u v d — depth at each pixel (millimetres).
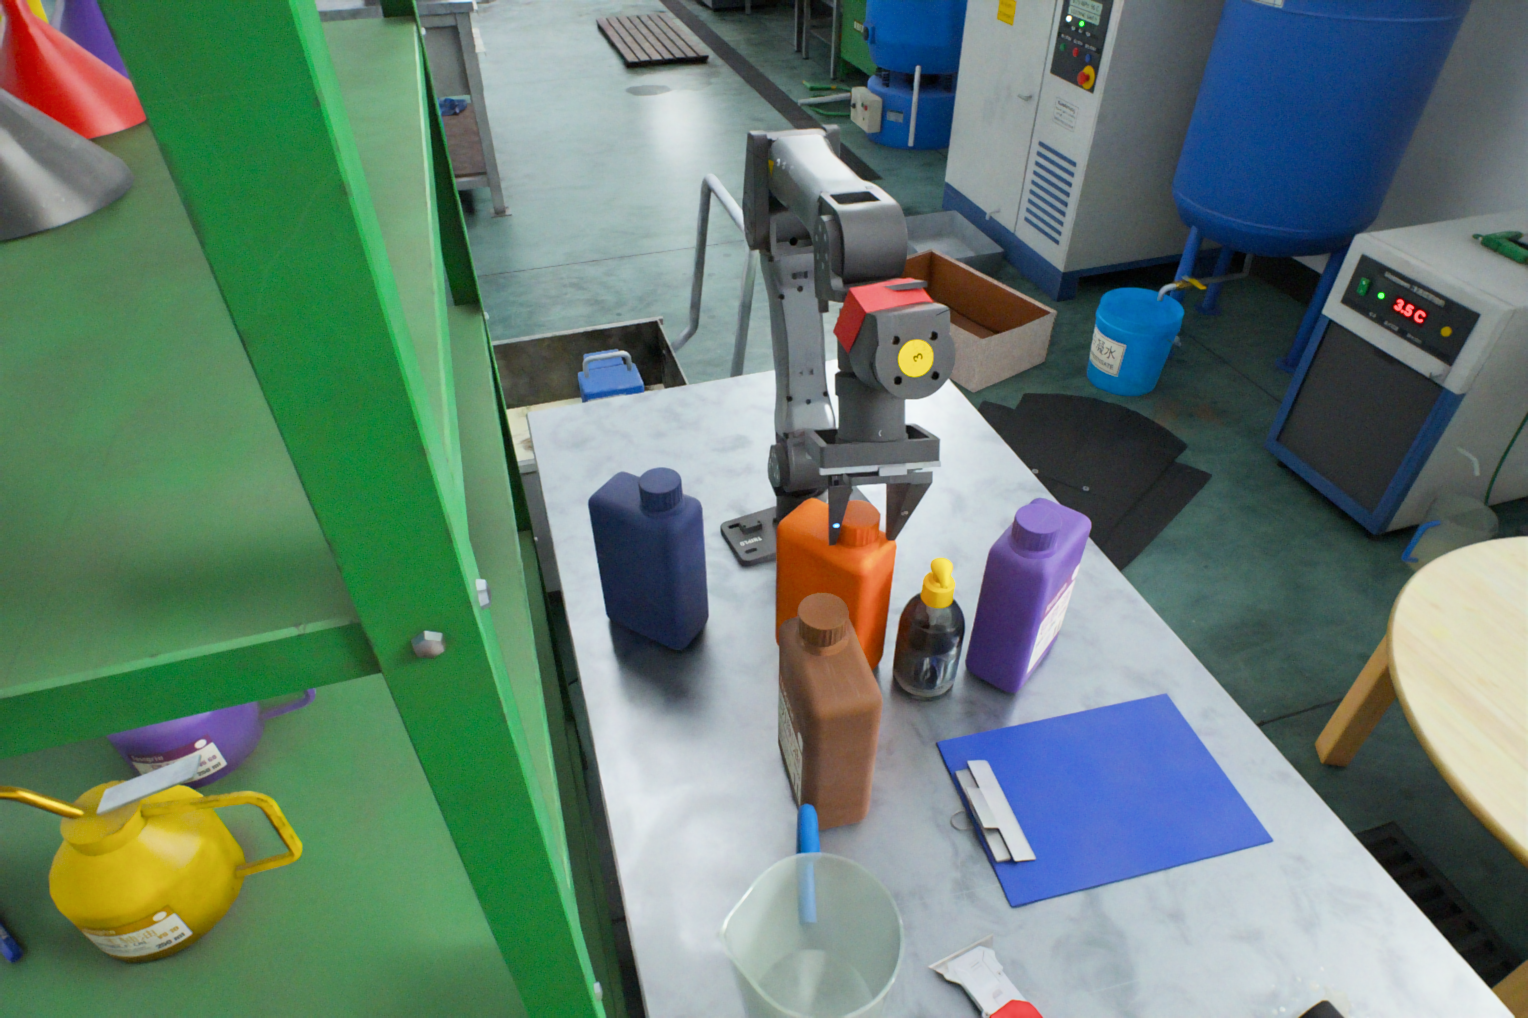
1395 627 1435
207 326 446
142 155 636
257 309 223
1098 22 2819
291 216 212
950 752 847
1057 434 2679
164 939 530
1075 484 2491
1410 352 2086
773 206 895
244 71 192
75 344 433
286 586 306
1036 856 767
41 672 278
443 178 1084
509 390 2178
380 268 236
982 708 890
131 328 445
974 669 908
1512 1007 1232
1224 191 2613
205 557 318
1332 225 2553
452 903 568
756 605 998
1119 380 2828
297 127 201
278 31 189
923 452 729
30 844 600
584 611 993
